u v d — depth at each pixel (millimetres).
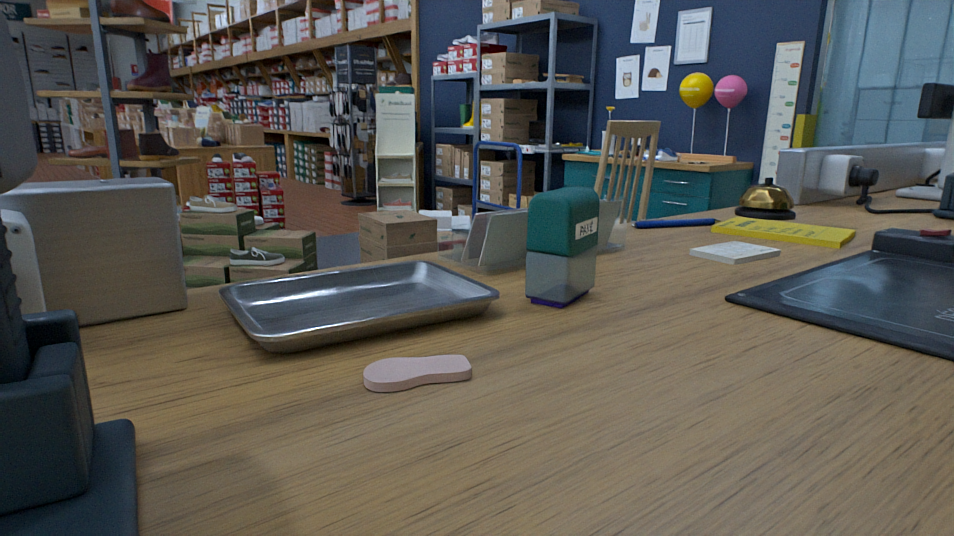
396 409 297
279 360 354
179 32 3129
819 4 3364
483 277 543
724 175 3608
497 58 4830
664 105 4242
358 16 7777
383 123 5414
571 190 461
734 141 3874
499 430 279
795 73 3510
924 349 376
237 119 5031
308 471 245
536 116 5086
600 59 4627
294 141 9651
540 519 218
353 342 384
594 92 4720
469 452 260
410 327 404
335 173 7179
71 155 3178
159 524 212
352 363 352
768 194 881
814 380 337
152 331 398
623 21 4410
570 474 245
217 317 427
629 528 213
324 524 213
